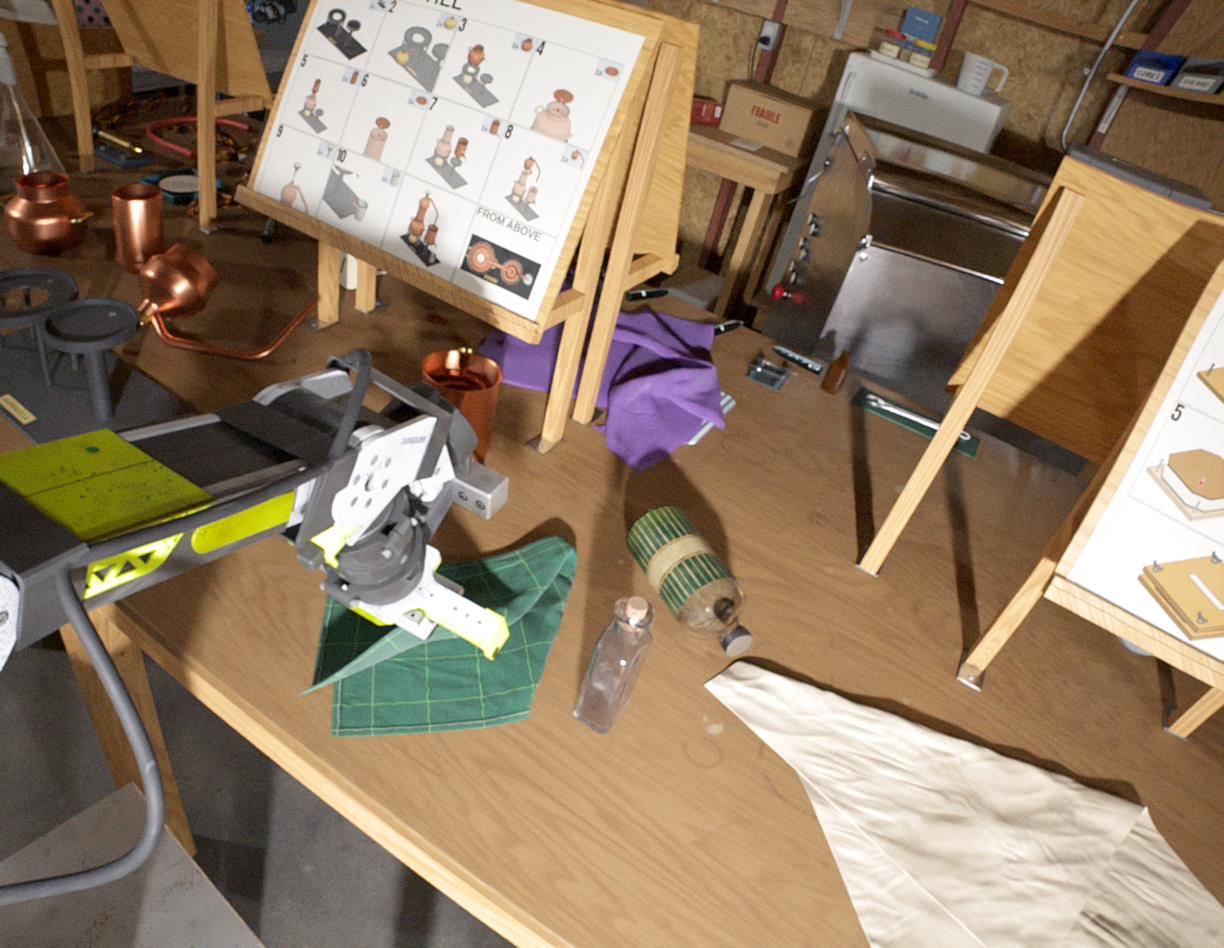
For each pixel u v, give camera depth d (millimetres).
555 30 765
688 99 844
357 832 1445
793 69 2955
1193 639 607
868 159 1470
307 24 883
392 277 1312
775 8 2802
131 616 696
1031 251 746
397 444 418
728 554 921
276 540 791
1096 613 626
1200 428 589
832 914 599
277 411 396
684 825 638
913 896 621
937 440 833
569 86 767
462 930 1345
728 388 1249
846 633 857
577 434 1056
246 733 698
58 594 242
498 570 812
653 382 1126
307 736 631
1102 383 800
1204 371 583
